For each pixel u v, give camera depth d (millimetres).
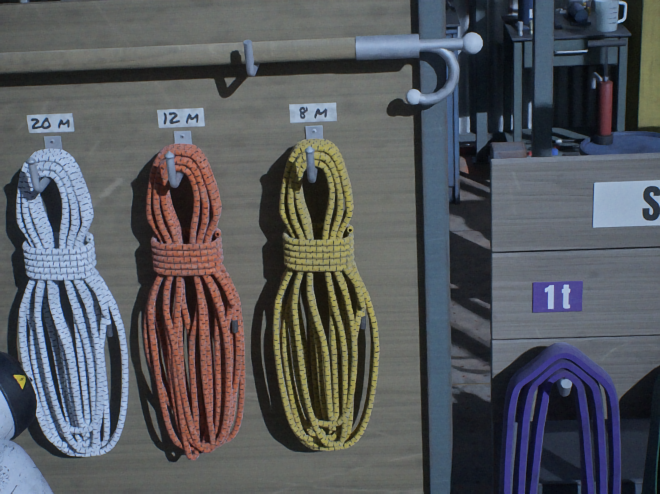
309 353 1998
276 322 1904
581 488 1943
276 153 1877
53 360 2021
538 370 1842
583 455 1900
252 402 2035
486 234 5702
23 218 1877
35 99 1861
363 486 2085
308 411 1940
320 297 1961
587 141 4403
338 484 2086
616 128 6021
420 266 1935
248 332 1989
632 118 6178
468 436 4009
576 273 1861
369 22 1798
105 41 1824
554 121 6667
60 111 1866
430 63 1798
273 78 1834
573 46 5871
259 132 1866
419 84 1819
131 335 1999
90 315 1904
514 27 6095
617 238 1838
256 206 1909
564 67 6561
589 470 1903
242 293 1964
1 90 1858
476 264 5370
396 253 1928
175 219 1869
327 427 1974
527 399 1858
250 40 1724
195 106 1855
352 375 1915
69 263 1869
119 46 1826
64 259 1866
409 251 1926
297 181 1814
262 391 2027
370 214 1907
